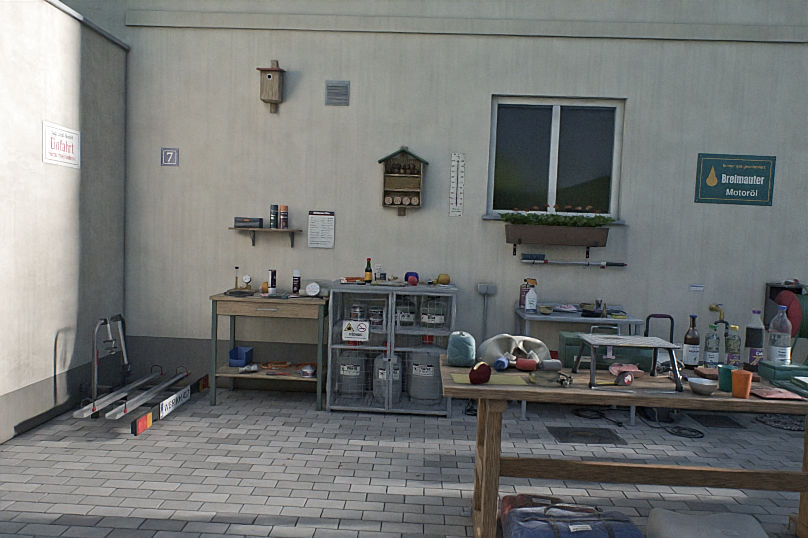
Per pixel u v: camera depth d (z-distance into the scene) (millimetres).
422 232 4948
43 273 3986
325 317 5023
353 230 4969
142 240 5044
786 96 4768
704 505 3146
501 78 4846
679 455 3881
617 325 4873
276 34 4895
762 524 2956
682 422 4602
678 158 4830
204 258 5033
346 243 4978
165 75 4952
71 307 4319
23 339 3812
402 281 4713
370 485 3240
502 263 4937
